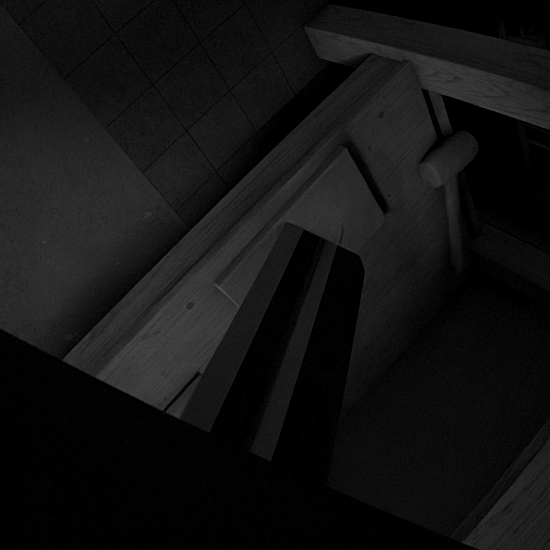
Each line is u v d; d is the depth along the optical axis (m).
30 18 0.742
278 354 0.066
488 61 0.744
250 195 0.835
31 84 0.782
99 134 0.875
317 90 1.081
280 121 1.064
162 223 1.012
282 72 1.019
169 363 0.820
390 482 1.090
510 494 0.455
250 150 1.053
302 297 0.078
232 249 0.797
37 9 0.741
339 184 0.836
